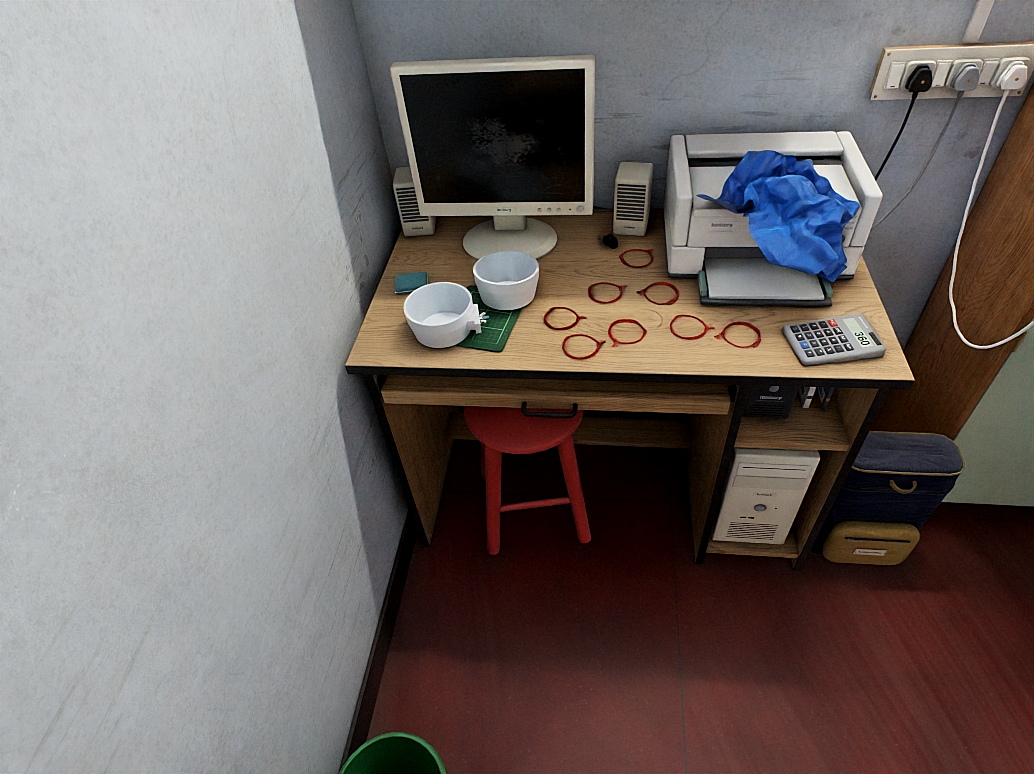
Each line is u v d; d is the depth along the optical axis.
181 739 0.817
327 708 1.263
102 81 0.658
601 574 1.687
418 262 1.435
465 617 1.635
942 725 1.387
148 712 0.754
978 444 1.505
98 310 0.662
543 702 1.481
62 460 0.623
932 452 1.418
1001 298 1.309
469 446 2.015
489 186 1.331
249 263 0.940
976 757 1.342
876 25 1.205
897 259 1.553
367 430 1.434
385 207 1.508
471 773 1.393
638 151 1.432
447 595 1.680
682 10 1.223
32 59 0.578
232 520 0.916
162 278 0.756
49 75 0.596
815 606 1.585
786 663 1.499
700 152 1.300
